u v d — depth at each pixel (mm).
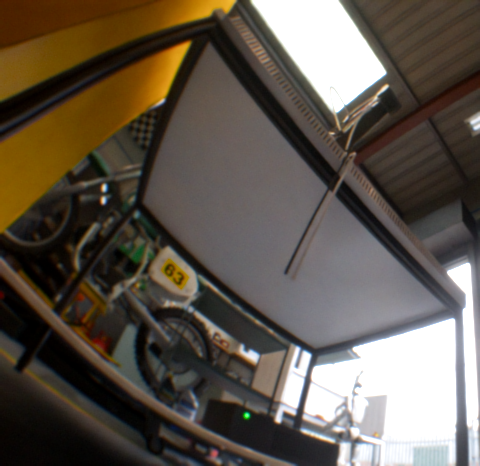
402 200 4623
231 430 469
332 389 3577
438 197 4578
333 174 707
